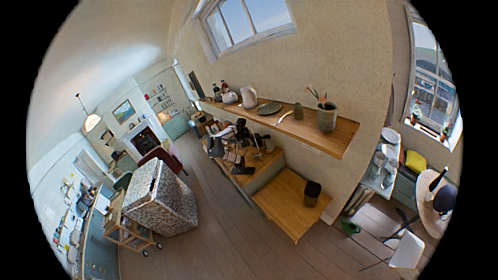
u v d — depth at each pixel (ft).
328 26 0.888
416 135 1.904
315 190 2.316
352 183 1.973
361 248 2.258
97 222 4.038
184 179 8.271
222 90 3.750
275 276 2.810
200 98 7.922
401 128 2.524
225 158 2.645
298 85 1.934
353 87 1.163
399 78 1.815
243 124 3.161
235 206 5.639
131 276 2.846
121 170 11.877
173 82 12.446
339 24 0.765
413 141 2.101
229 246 4.191
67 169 3.723
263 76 2.483
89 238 2.506
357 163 1.687
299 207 2.737
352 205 3.316
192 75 6.622
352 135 1.245
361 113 1.252
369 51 0.706
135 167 12.035
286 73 1.968
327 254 2.761
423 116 1.531
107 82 5.344
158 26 3.800
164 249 4.451
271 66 2.124
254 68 2.526
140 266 3.525
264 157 3.530
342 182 2.230
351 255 2.285
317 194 2.231
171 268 3.585
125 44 3.287
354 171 1.816
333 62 1.188
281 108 2.300
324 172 2.623
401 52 1.216
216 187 6.895
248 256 3.688
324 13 0.788
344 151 1.145
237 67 2.975
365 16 0.452
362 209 3.277
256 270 3.170
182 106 14.184
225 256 3.871
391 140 1.961
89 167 6.086
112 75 5.133
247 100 2.612
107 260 2.662
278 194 3.223
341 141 1.256
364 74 0.933
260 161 3.468
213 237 4.663
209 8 2.366
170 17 3.578
